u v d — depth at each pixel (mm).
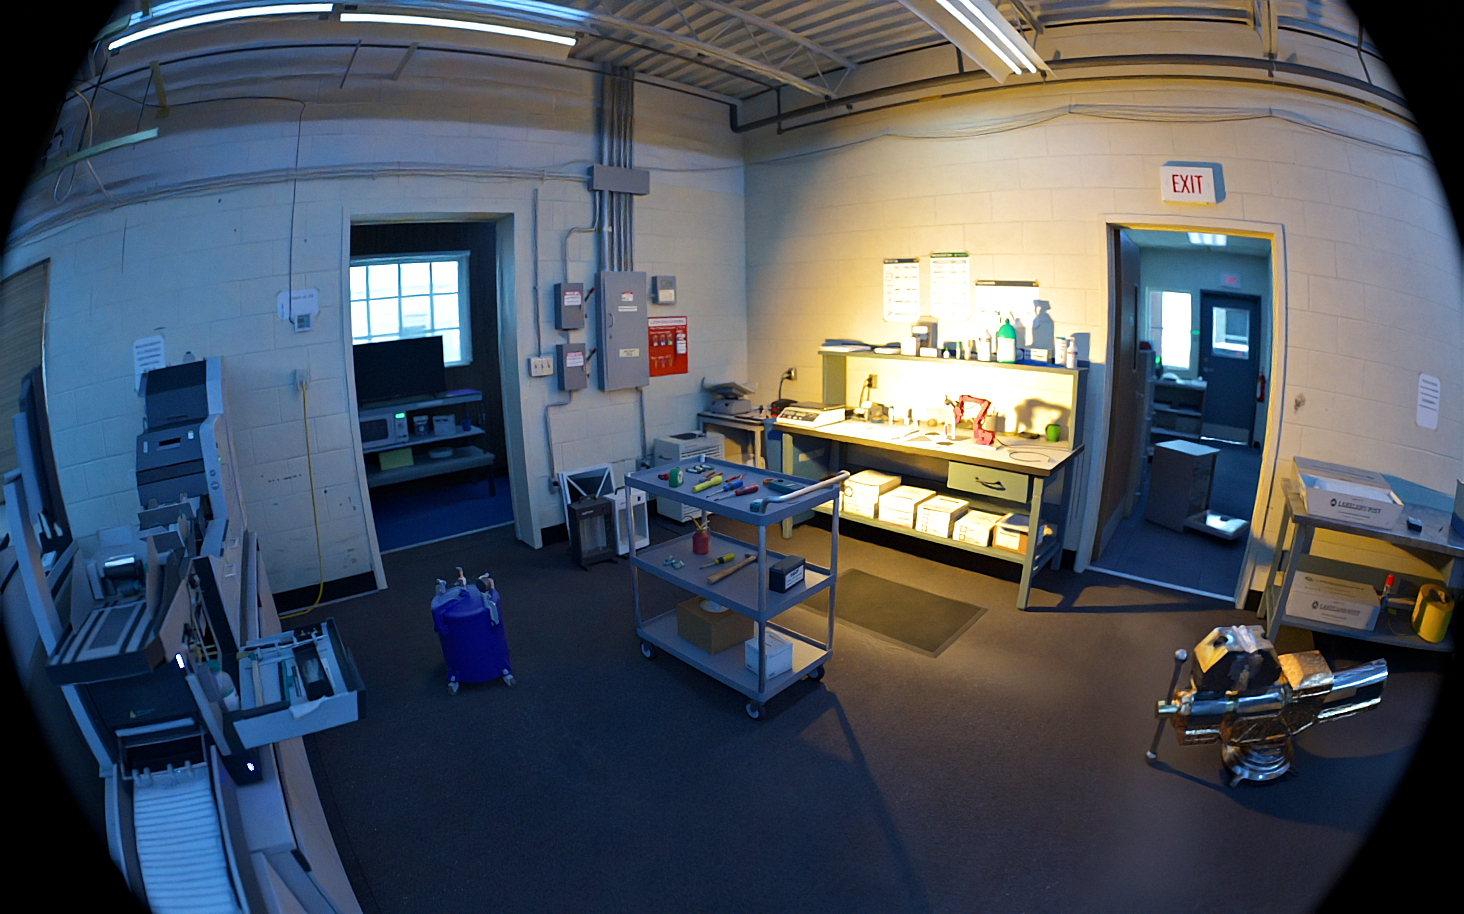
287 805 906
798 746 1986
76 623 548
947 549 3756
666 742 2020
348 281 2797
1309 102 1575
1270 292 5259
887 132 3708
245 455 2497
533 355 3722
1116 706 1935
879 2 2777
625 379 4131
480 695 2238
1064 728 1880
